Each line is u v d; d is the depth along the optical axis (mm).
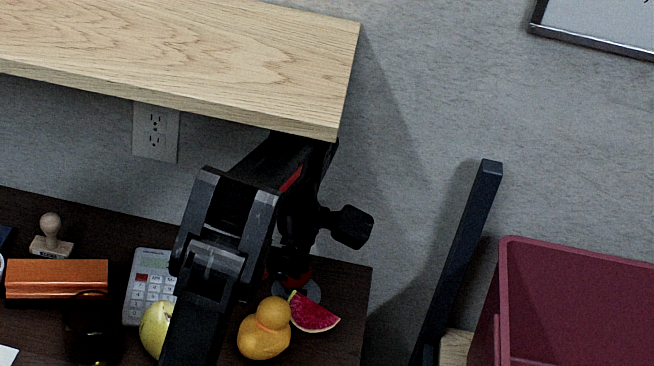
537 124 1178
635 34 1062
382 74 1164
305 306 1237
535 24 1070
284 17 1093
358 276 1354
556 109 1160
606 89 1130
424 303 1417
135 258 1279
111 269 1279
